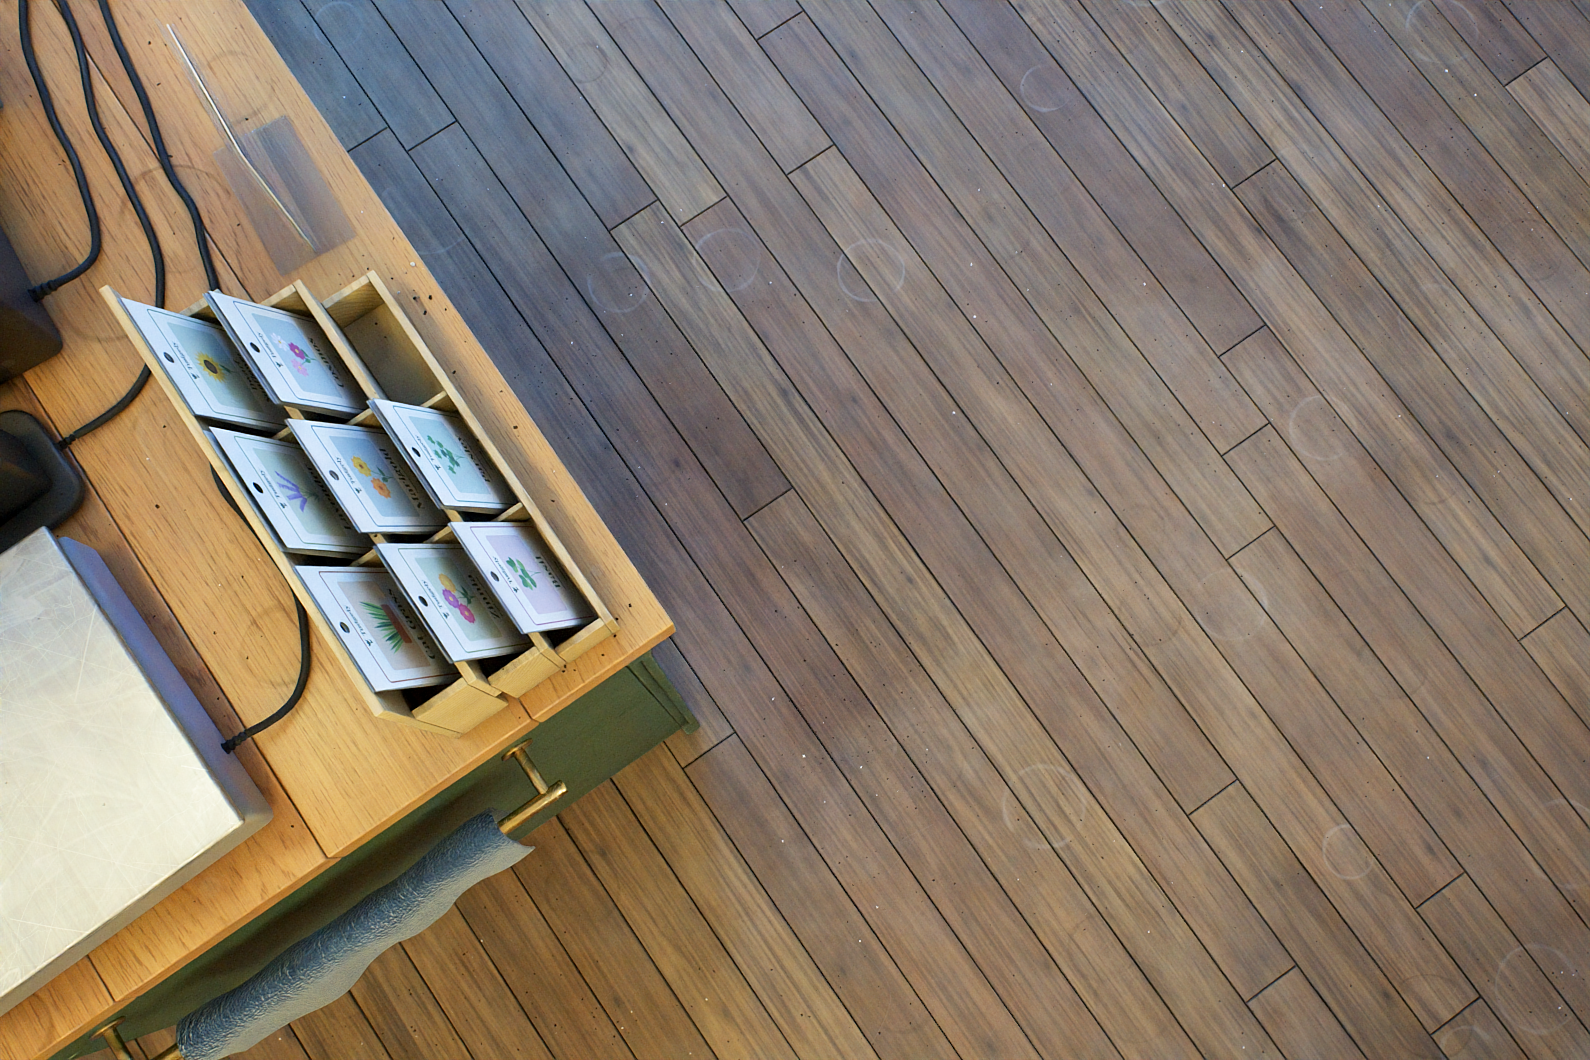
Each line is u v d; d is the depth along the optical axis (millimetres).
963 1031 1837
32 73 1069
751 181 2047
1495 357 2005
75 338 1039
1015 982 1848
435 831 1258
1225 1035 1838
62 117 1070
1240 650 1928
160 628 1000
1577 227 2041
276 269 1049
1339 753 1904
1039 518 1960
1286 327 2012
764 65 2079
